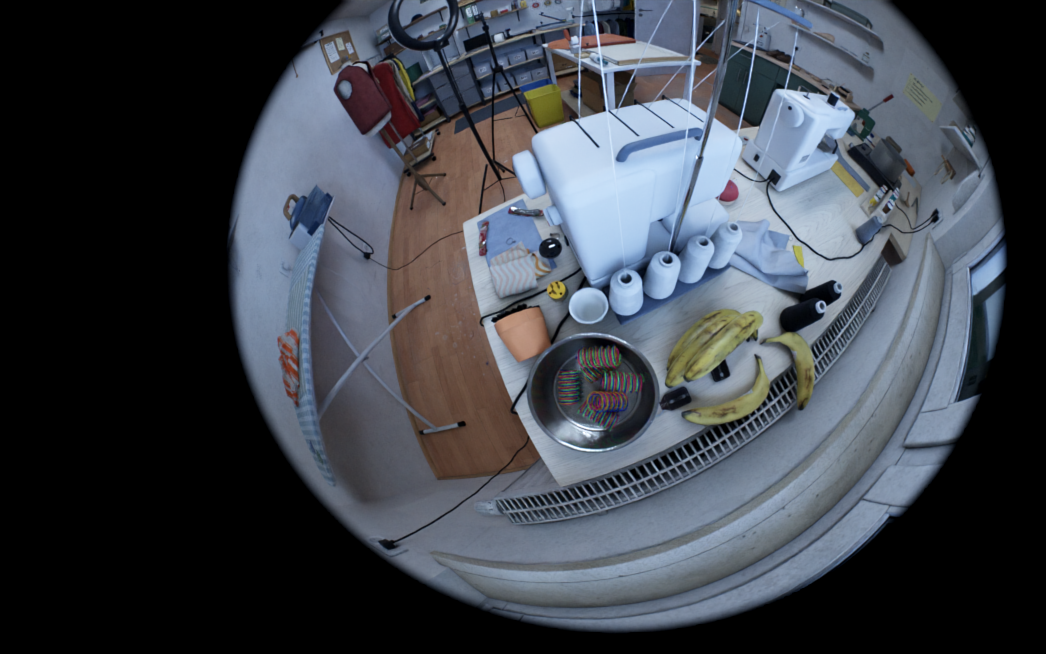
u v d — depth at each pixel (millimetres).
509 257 496
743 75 1609
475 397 1001
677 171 255
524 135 1955
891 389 176
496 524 277
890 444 112
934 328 192
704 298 457
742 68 1557
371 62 922
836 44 721
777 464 244
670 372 354
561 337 433
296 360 193
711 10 3478
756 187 590
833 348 447
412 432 807
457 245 1427
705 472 352
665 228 457
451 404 970
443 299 1254
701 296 459
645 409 334
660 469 361
